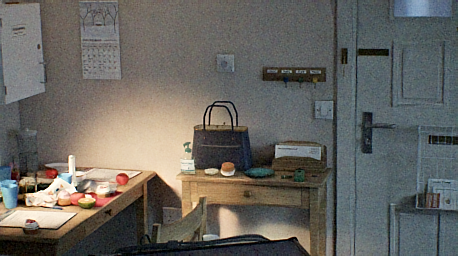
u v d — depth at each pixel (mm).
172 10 4270
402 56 4009
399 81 4035
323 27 4081
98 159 4542
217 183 4066
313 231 3980
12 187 3792
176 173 4435
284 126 4228
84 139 4542
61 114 4550
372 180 4163
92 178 4291
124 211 4560
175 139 4400
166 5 4274
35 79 4391
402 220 4154
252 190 4024
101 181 4240
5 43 4096
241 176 4052
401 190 4133
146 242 4459
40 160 4638
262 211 4347
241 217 4384
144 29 4330
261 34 4170
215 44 4244
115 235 4602
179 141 4396
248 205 4361
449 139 4069
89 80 4467
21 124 4627
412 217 4138
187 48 4287
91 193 4005
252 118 4266
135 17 4331
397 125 4078
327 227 4269
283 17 4125
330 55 4098
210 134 4166
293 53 4145
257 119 4260
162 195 4481
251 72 4221
